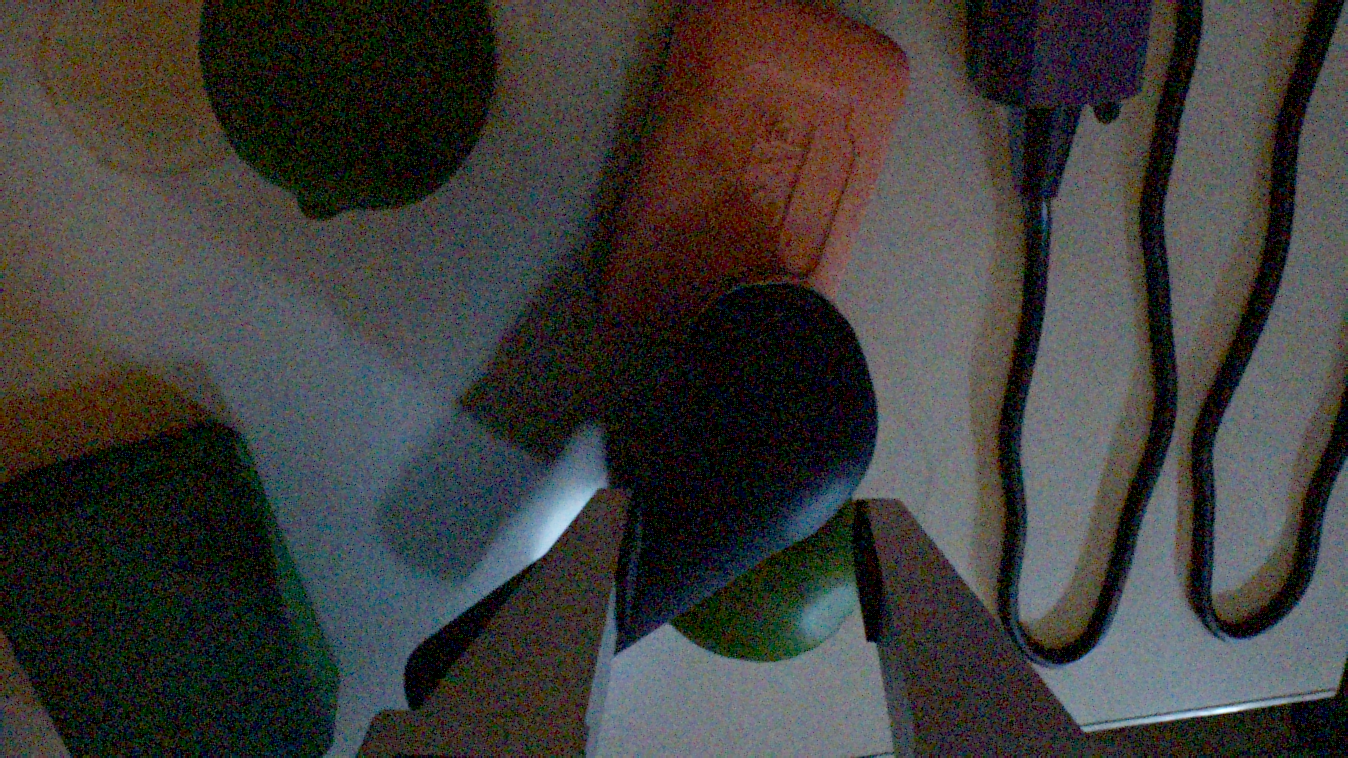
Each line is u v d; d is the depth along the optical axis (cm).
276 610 30.5
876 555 21.1
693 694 38.1
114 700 30.5
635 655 37.1
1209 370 37.5
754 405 26.0
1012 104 29.9
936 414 36.1
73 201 28.8
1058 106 29.5
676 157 28.9
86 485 29.3
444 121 24.7
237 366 31.1
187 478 28.7
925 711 16.7
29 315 29.6
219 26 23.6
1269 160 35.1
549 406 33.4
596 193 31.4
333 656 35.0
